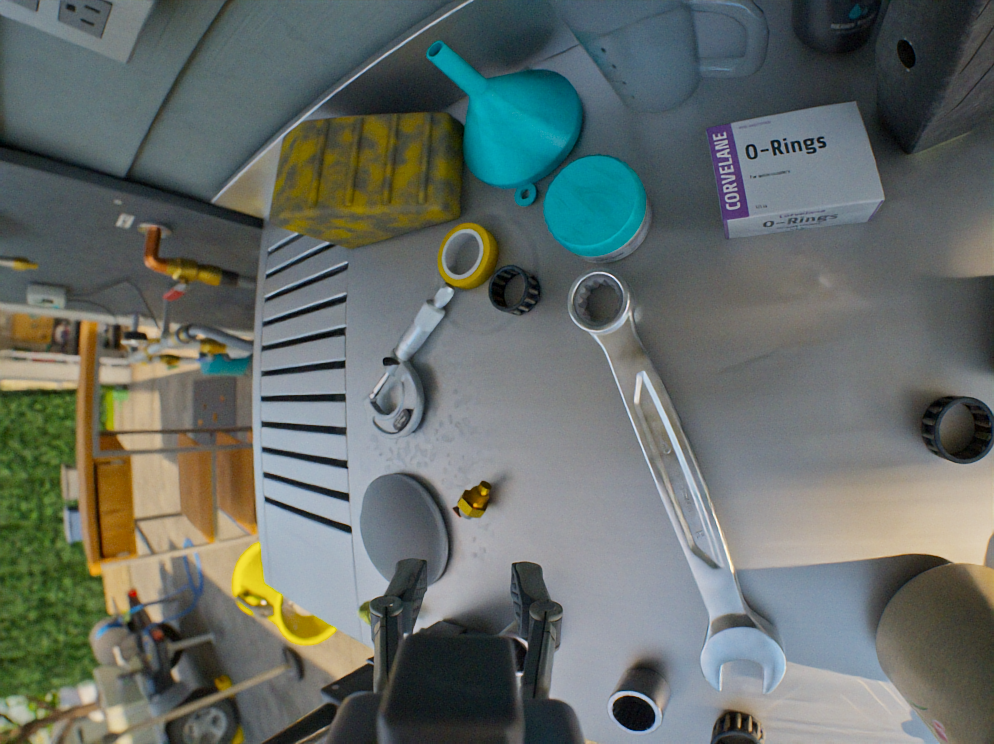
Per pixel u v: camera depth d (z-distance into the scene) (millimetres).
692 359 213
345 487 370
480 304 296
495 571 270
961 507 127
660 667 200
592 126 257
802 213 164
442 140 299
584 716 220
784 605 169
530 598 138
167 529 3450
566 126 253
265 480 465
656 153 232
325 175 296
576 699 225
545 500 255
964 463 120
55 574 5088
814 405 175
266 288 496
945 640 93
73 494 4499
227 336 590
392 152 294
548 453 258
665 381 221
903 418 149
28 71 211
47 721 4951
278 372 508
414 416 309
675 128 225
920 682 93
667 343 222
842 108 148
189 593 3046
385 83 302
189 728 2253
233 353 904
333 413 388
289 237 473
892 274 156
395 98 322
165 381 3573
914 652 103
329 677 1729
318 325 415
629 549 222
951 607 101
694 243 217
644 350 219
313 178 292
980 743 60
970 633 86
